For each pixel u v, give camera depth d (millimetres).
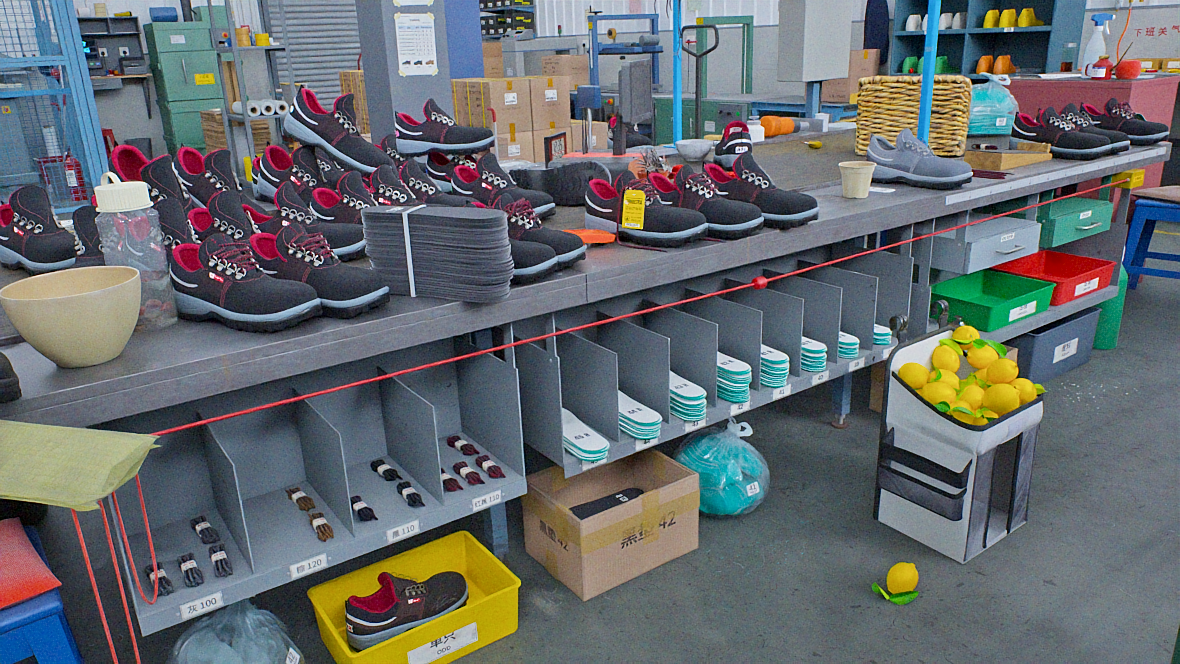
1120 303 3094
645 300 2078
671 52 8952
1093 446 2445
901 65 6470
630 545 1905
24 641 1189
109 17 9194
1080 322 2910
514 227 1666
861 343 2263
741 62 8176
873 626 1752
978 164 2571
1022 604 1798
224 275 1368
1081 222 2708
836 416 2627
